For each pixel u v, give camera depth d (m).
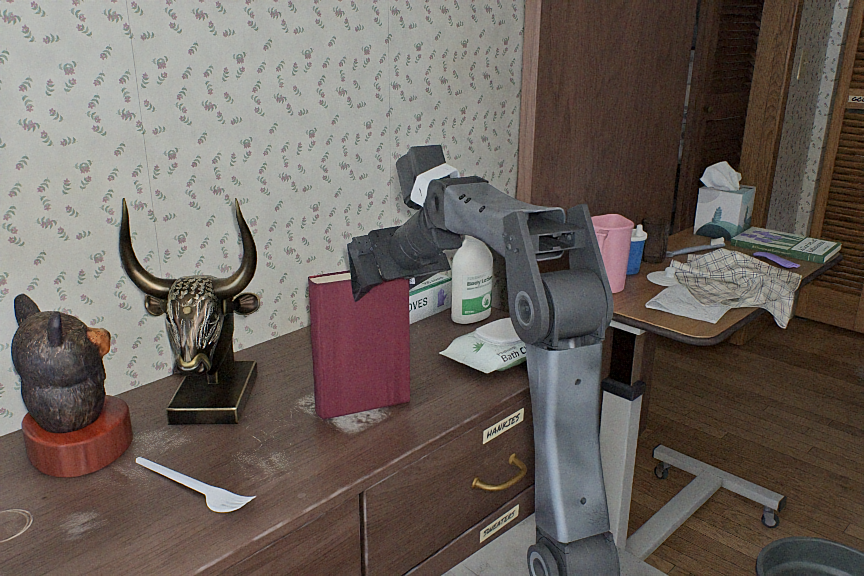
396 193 1.635
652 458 2.539
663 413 2.810
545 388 0.741
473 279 1.514
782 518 2.257
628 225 1.710
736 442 2.633
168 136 1.237
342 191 1.526
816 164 3.371
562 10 1.578
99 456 1.069
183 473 1.067
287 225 1.450
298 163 1.433
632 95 1.966
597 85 1.787
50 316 1.005
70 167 1.140
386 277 1.057
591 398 0.755
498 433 1.285
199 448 1.125
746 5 3.081
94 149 1.159
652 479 2.430
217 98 1.282
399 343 1.209
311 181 1.465
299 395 1.273
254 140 1.353
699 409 2.838
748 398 2.917
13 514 0.985
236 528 0.959
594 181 1.888
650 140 2.135
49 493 1.025
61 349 1.021
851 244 3.388
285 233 1.451
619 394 1.682
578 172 1.803
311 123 1.432
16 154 1.084
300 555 1.014
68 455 1.046
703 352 3.286
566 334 0.729
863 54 3.177
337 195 1.520
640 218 2.201
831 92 3.261
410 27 1.549
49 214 1.135
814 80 3.218
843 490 2.385
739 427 2.723
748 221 2.112
